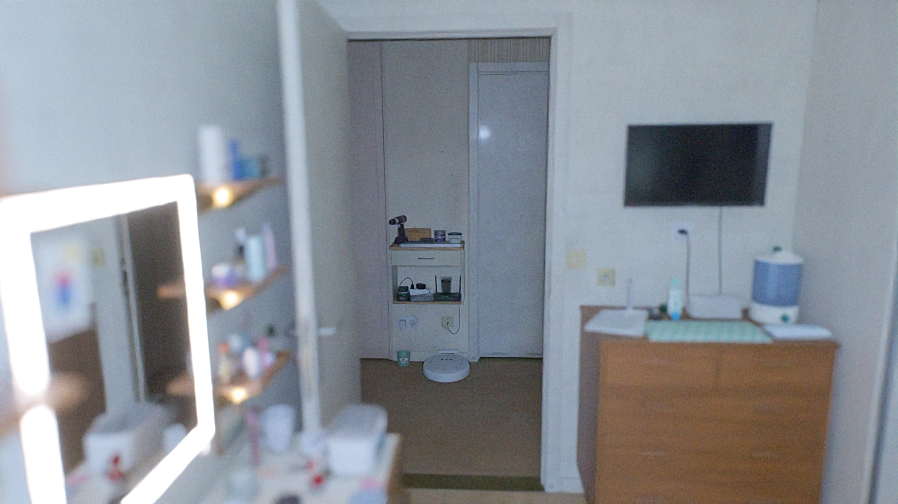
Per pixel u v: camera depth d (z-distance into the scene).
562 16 2.373
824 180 2.263
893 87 1.898
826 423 2.155
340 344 2.188
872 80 1.997
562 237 2.540
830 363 2.114
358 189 4.177
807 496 2.212
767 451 2.188
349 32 2.441
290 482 1.527
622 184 2.496
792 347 2.099
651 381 2.162
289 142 1.624
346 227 2.355
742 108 2.414
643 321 2.244
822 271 2.273
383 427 1.658
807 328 2.149
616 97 2.432
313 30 1.786
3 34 0.883
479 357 4.391
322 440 1.650
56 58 0.989
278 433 1.648
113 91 1.137
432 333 4.347
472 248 4.198
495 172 4.160
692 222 2.502
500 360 4.369
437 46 3.965
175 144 1.361
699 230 2.515
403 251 3.972
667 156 2.352
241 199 1.607
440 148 4.091
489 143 4.125
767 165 2.339
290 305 2.170
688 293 2.568
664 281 2.564
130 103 1.190
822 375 2.123
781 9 2.338
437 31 2.422
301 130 1.619
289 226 2.157
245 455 1.659
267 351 1.592
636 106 2.434
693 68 2.395
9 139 0.892
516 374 4.121
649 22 2.372
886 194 1.924
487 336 4.391
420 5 2.406
